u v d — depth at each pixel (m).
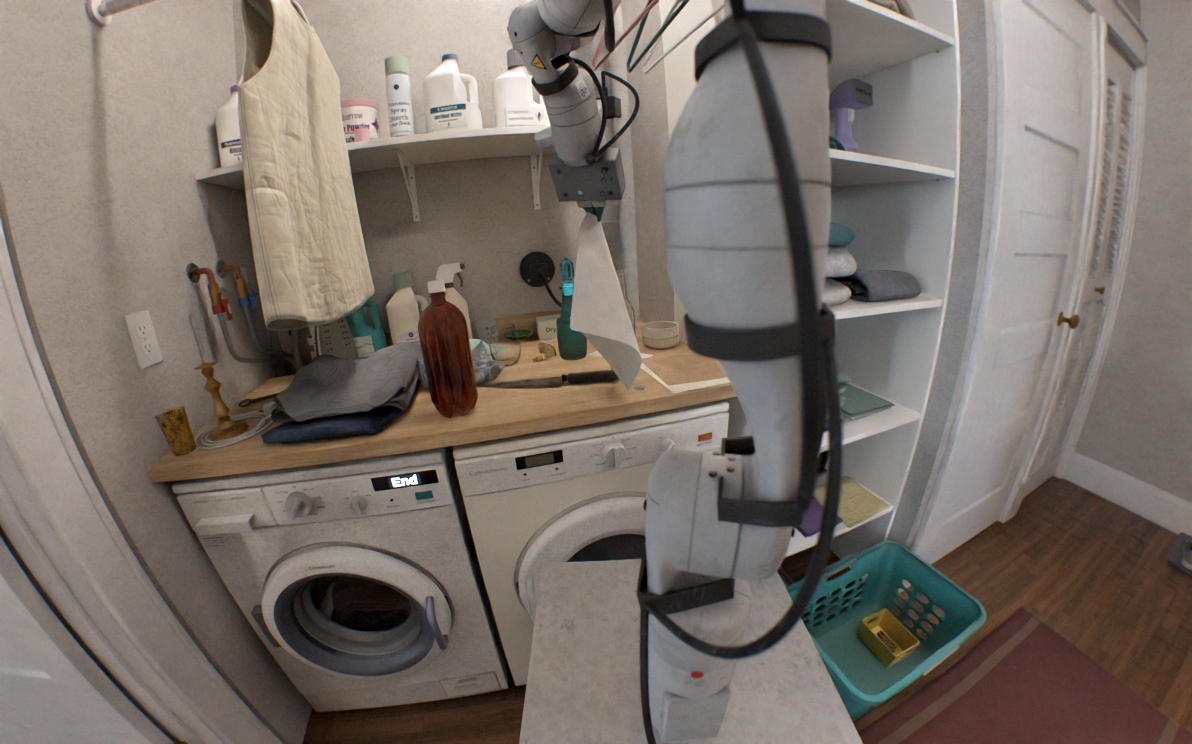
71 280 0.444
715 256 0.181
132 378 0.572
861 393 1.104
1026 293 0.882
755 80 0.115
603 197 0.585
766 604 0.477
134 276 0.590
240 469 0.621
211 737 0.549
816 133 0.155
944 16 0.650
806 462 0.118
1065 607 0.832
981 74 0.632
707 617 0.273
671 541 0.248
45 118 0.364
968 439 0.973
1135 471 1.064
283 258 0.482
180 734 0.517
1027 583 0.970
